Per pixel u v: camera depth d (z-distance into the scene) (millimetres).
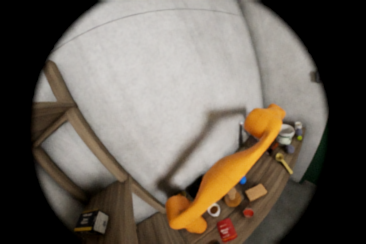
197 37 411
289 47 398
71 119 245
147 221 528
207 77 494
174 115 468
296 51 373
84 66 256
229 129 674
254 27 508
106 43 266
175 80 427
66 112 232
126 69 330
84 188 346
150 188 509
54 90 194
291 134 488
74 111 247
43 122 159
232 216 400
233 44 518
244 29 532
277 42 448
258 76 721
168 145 493
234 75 579
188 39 396
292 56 416
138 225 514
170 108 451
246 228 319
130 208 254
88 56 252
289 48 402
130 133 400
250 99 722
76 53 226
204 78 488
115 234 180
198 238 368
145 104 399
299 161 691
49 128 212
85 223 176
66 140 281
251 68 651
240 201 422
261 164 562
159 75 392
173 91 437
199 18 382
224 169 250
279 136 563
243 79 630
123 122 377
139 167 453
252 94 723
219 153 689
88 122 313
